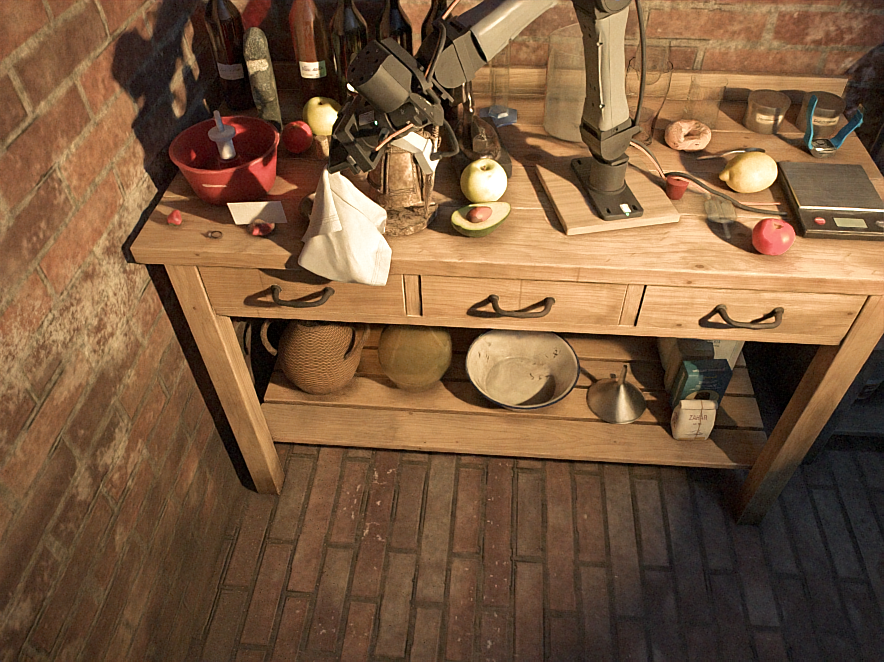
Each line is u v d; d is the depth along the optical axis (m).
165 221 1.219
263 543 1.714
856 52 1.407
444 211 1.224
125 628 1.257
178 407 1.435
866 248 1.134
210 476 1.620
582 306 1.225
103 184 1.120
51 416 1.012
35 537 0.988
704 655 1.506
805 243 1.145
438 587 1.628
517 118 1.447
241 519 1.761
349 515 1.764
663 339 1.835
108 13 1.104
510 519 1.747
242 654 1.526
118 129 1.154
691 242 1.152
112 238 1.156
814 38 1.394
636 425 1.722
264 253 1.153
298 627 1.567
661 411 1.751
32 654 0.992
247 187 1.219
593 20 0.959
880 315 1.174
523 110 1.470
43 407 0.995
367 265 1.127
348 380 1.793
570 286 1.193
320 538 1.720
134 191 1.217
